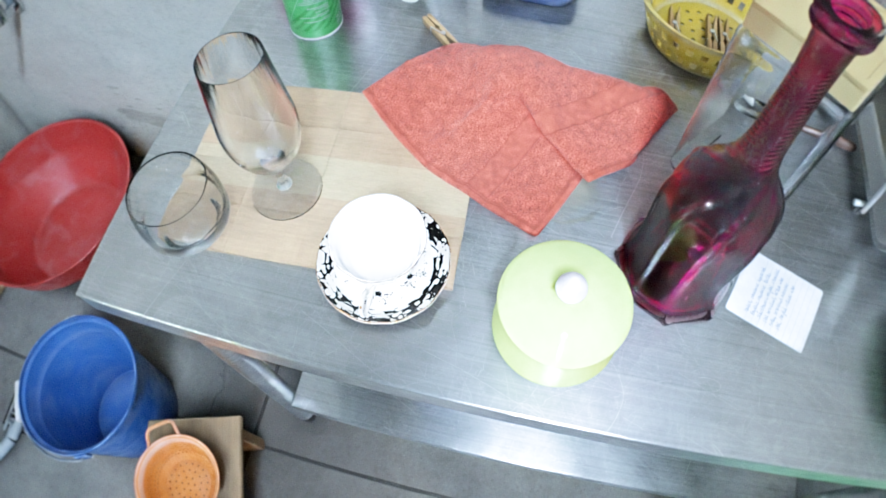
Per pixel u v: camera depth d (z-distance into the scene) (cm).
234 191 57.6
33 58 125.1
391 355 50.2
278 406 127.0
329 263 52.8
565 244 46.4
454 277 52.9
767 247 54.2
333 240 48.7
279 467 120.9
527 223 55.2
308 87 64.1
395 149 59.4
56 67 126.8
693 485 97.2
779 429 46.2
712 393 47.9
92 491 117.3
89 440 115.7
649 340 50.3
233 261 54.5
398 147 59.5
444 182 57.5
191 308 52.4
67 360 113.9
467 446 101.7
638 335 50.5
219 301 52.7
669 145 59.8
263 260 54.5
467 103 59.6
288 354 50.3
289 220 55.9
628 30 67.6
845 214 55.7
